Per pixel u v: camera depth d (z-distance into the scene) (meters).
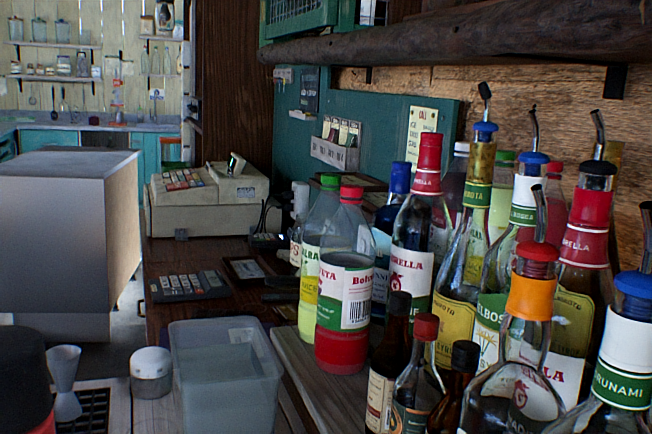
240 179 1.842
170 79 5.856
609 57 0.590
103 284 2.928
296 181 1.851
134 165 3.538
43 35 5.392
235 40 2.158
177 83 5.888
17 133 5.492
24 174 2.745
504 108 0.927
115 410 0.805
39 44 5.204
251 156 2.289
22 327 0.458
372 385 0.650
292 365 0.832
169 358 0.847
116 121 5.459
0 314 3.260
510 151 0.822
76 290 2.918
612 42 0.413
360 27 1.023
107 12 5.518
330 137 1.555
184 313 1.243
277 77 2.119
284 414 0.828
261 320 1.230
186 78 2.867
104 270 2.911
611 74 0.691
